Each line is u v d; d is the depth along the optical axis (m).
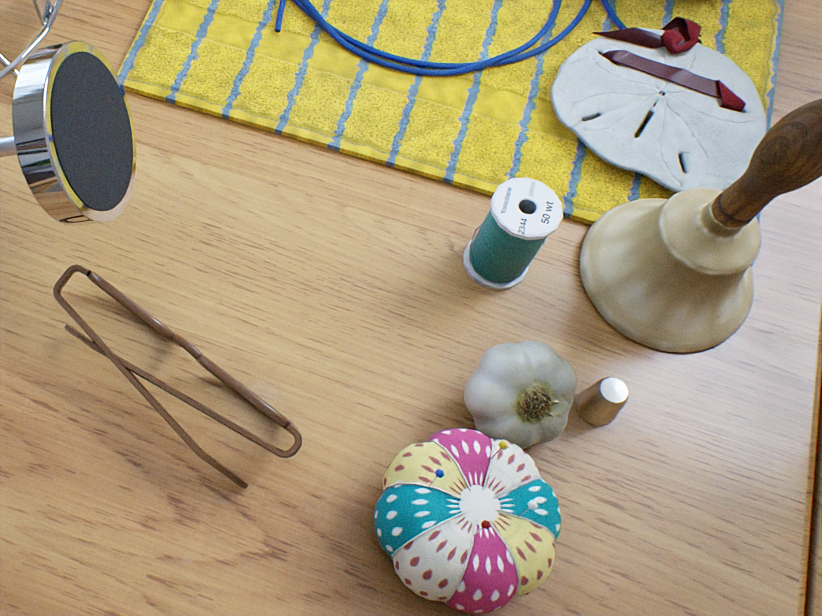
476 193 0.537
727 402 0.482
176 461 0.470
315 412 0.480
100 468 0.468
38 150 0.415
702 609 0.438
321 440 0.474
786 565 0.447
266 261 0.518
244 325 0.502
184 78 0.568
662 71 0.555
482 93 0.563
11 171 0.545
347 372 0.490
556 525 0.414
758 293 0.509
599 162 0.541
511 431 0.451
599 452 0.471
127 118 0.477
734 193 0.430
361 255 0.520
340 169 0.545
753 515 0.457
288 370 0.490
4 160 0.548
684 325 0.485
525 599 0.440
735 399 0.483
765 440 0.473
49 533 0.454
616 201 0.530
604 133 0.538
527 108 0.558
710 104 0.546
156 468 0.468
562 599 0.440
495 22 0.587
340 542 0.452
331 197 0.536
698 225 0.456
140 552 0.450
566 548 0.450
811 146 0.378
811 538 0.457
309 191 0.538
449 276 0.514
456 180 0.536
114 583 0.444
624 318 0.494
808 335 0.498
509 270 0.494
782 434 0.475
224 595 0.441
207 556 0.449
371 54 0.576
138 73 0.570
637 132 0.550
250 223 0.529
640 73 0.556
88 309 0.506
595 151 0.533
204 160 0.548
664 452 0.471
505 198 0.471
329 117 0.555
